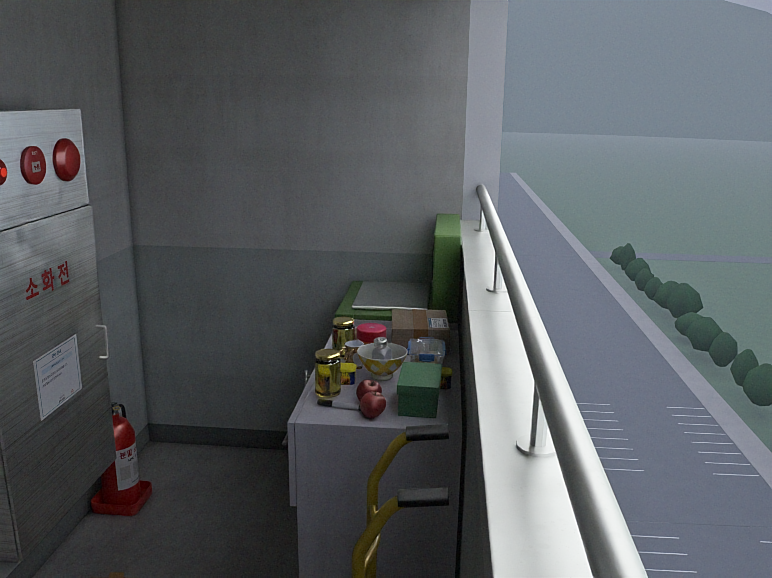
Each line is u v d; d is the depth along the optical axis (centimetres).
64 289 226.3
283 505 292.6
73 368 233.6
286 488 305.5
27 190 205.6
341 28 286.1
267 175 305.0
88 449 245.5
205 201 310.6
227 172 306.3
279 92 295.2
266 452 336.4
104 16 283.0
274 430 337.2
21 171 201.9
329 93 293.4
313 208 306.9
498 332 156.2
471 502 142.5
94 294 246.5
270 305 320.6
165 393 337.5
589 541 58.8
